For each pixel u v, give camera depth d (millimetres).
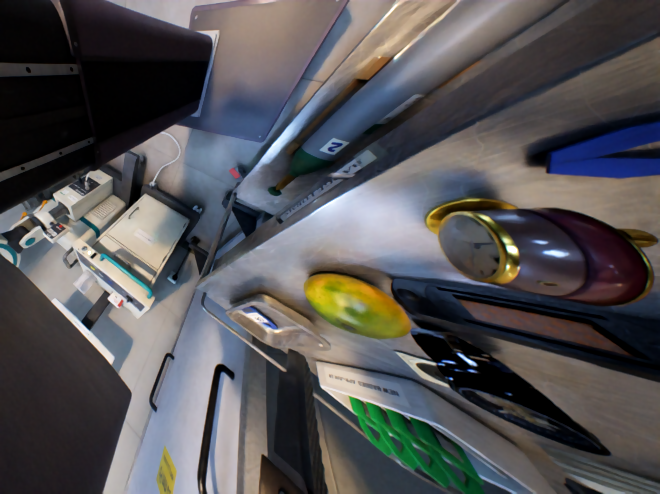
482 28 338
